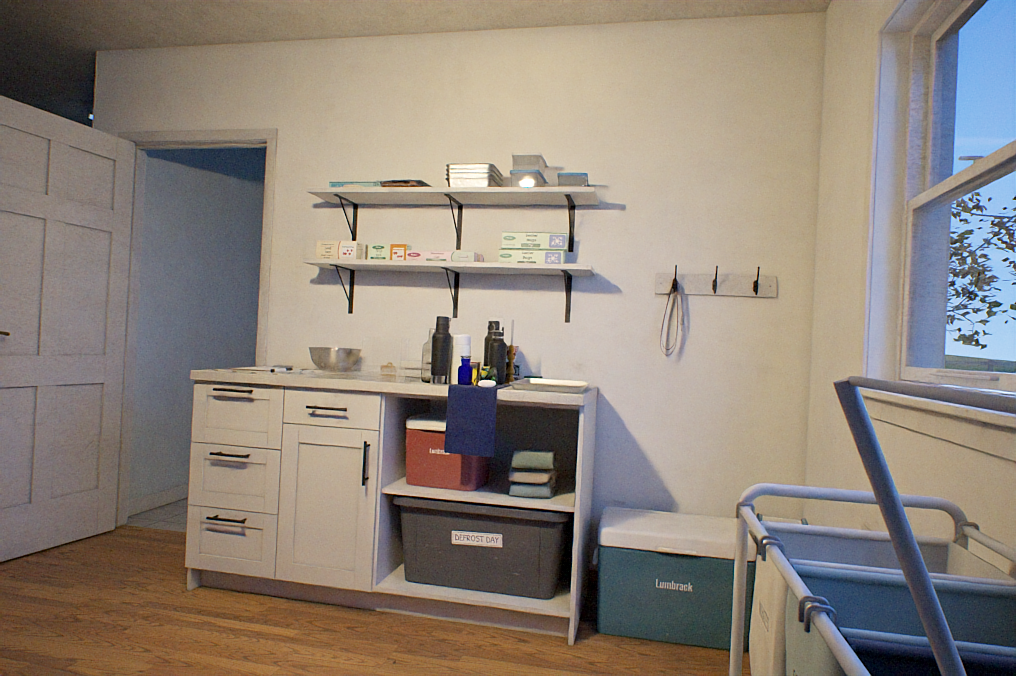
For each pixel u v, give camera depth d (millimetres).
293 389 2603
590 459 2742
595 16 2901
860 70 2242
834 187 2504
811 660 843
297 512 2599
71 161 3145
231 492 2661
